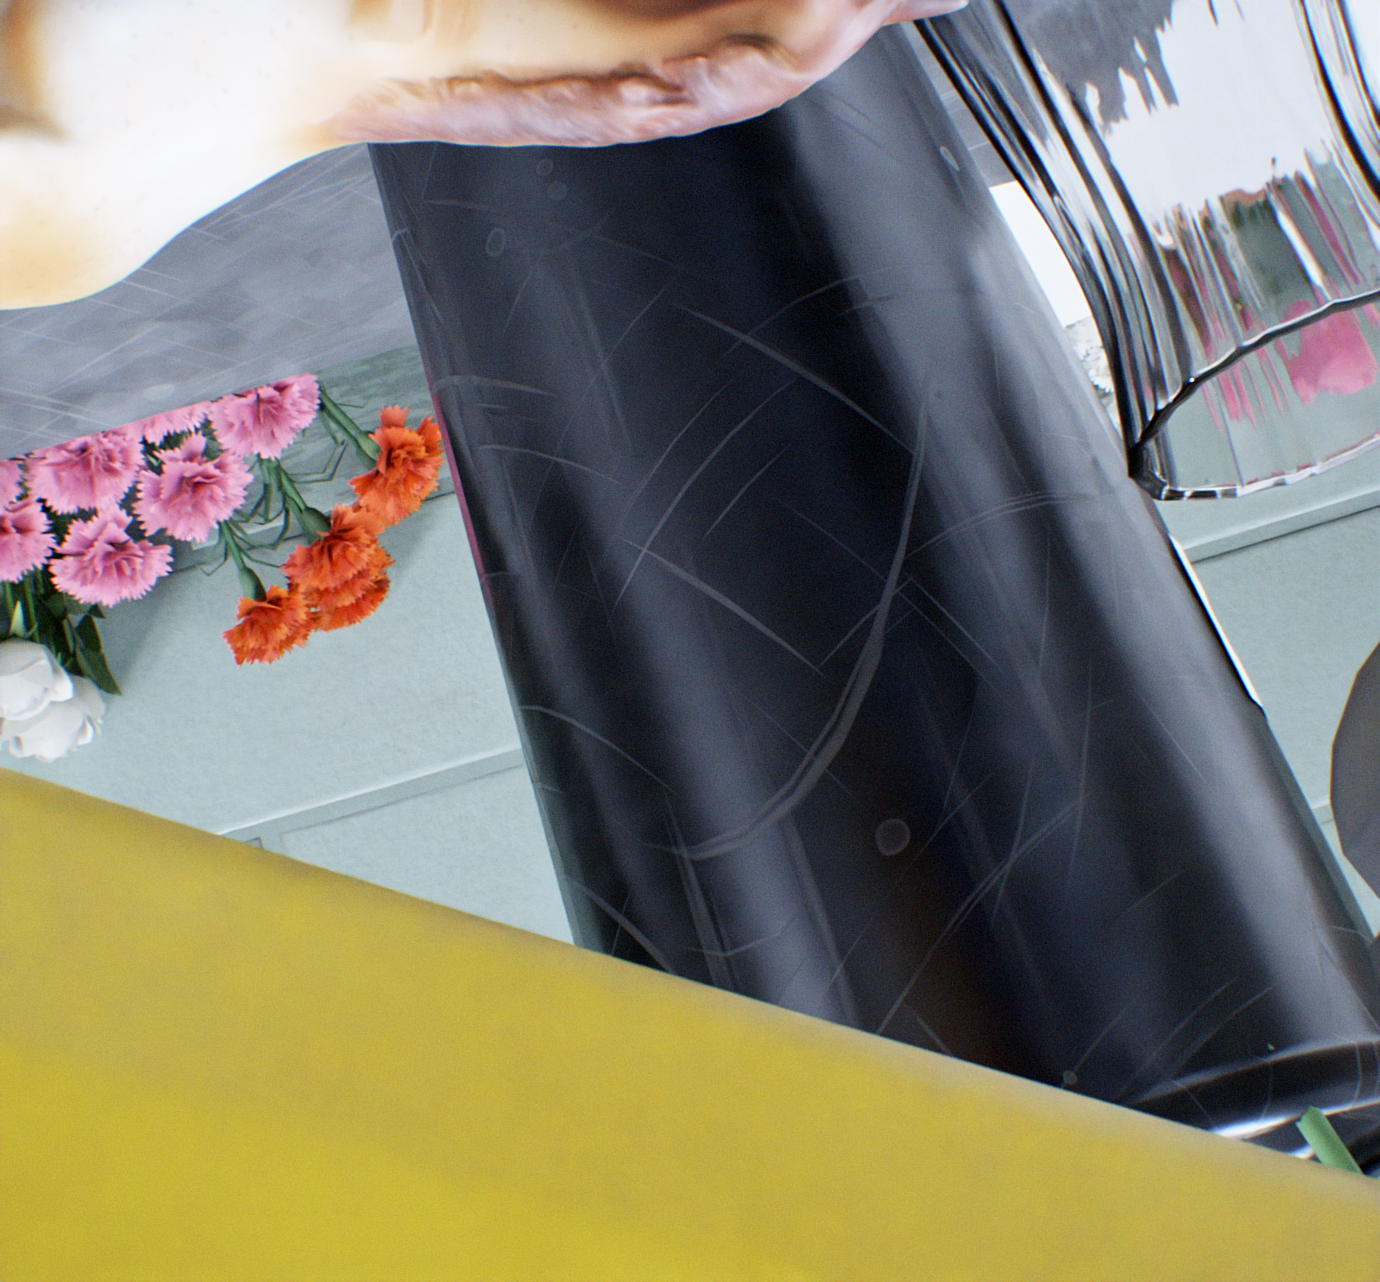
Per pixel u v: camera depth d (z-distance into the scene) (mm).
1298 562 1972
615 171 533
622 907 503
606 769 508
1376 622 1957
